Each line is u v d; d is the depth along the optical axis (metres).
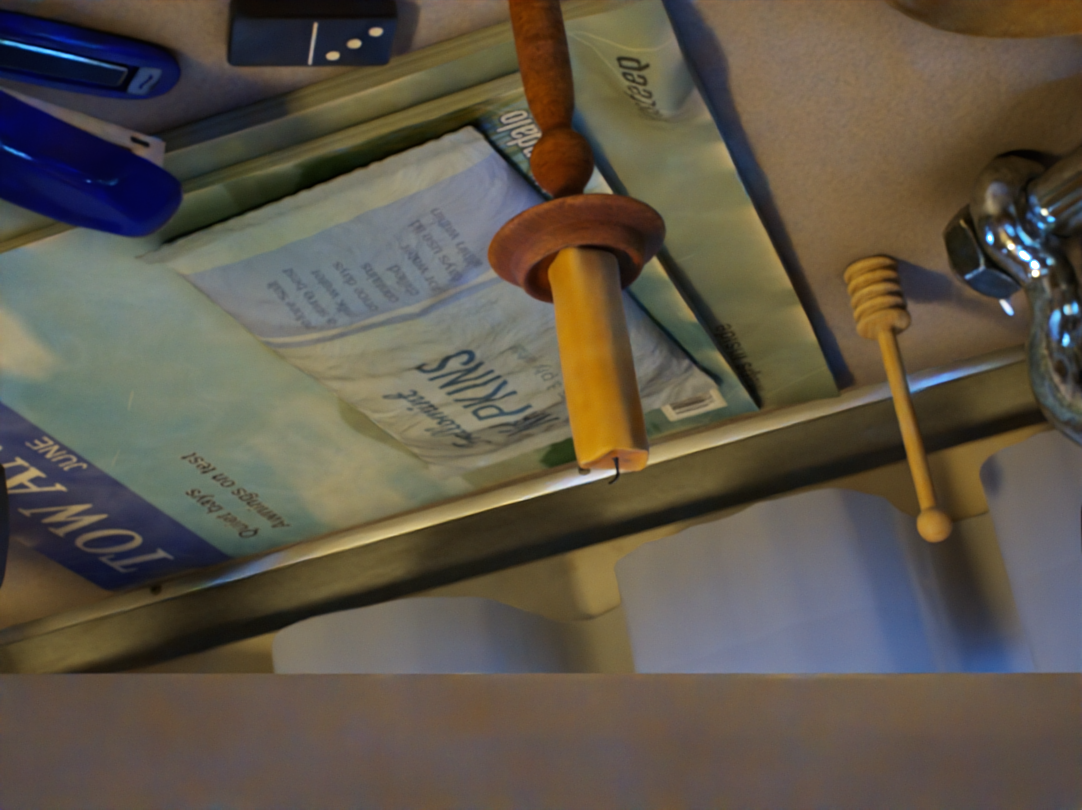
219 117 0.646
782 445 0.909
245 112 0.643
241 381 0.781
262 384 0.786
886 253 0.786
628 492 0.924
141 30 0.606
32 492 0.838
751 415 0.892
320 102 0.636
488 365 0.760
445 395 0.777
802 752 0.083
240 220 0.671
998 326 0.853
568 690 0.088
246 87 0.637
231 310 0.717
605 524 0.921
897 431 0.894
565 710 0.086
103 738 0.084
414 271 0.699
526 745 0.083
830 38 0.659
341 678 0.089
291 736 0.084
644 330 0.779
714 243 0.748
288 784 0.081
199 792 0.081
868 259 0.784
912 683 0.088
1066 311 0.703
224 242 0.685
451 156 0.662
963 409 0.888
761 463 0.909
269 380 0.784
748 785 0.081
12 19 0.588
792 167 0.723
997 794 0.081
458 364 0.753
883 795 0.081
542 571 0.889
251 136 0.650
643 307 0.776
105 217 0.587
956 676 0.089
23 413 0.779
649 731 0.084
